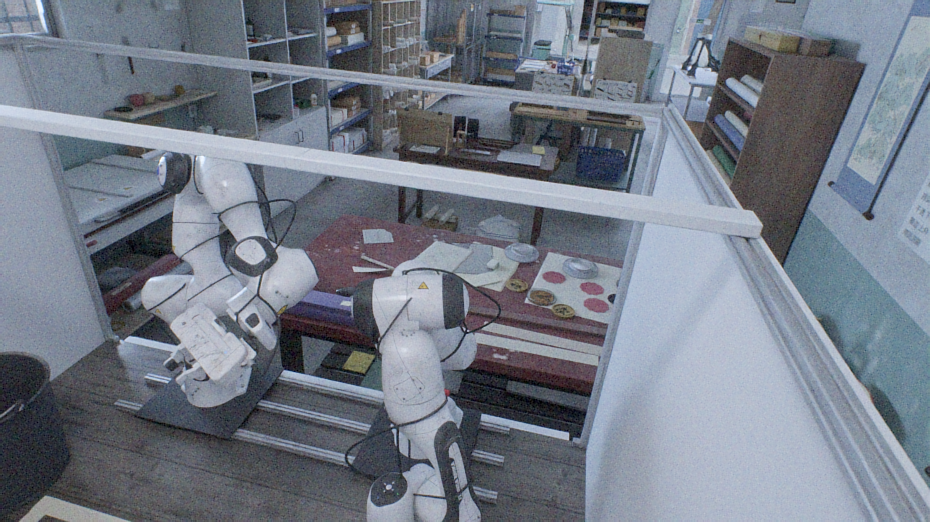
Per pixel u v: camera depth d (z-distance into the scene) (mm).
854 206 2230
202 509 1233
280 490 1291
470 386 2622
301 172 4924
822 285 2432
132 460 1339
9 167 1345
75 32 3032
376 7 5838
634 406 932
